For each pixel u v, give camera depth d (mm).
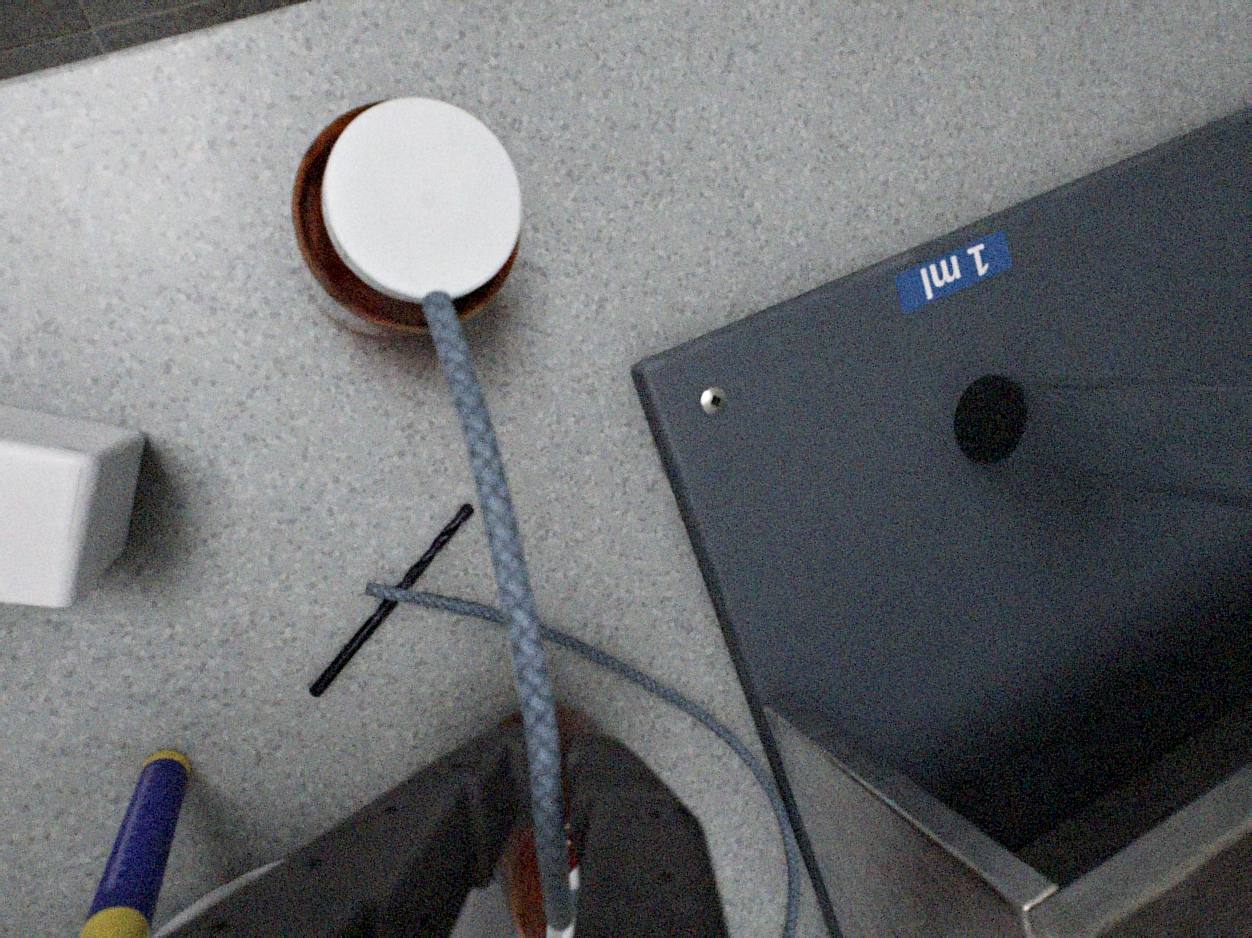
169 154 248
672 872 83
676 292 305
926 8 321
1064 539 361
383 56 263
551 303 290
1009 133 341
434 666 295
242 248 258
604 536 308
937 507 338
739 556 312
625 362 302
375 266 180
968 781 362
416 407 281
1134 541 374
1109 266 349
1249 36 374
